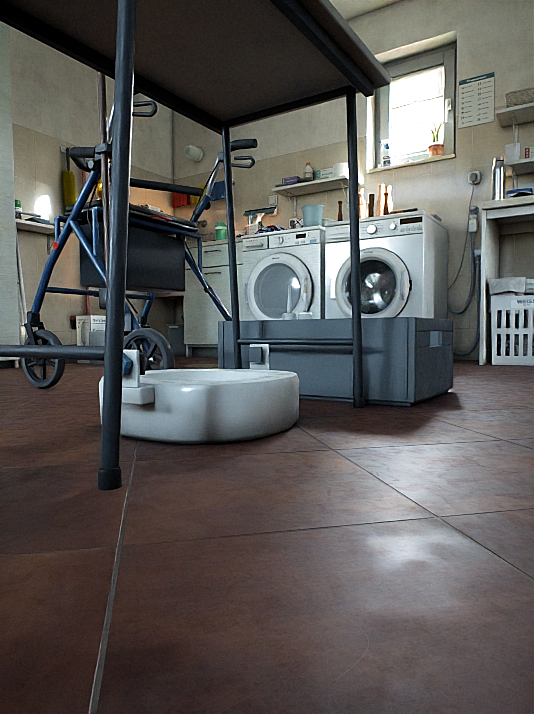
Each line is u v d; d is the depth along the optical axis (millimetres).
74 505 548
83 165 1759
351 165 1180
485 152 3184
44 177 3530
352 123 1168
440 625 319
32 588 369
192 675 274
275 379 918
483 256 2780
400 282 2796
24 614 335
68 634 312
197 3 888
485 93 3161
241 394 849
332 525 487
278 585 372
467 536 459
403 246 2865
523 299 2739
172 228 1872
